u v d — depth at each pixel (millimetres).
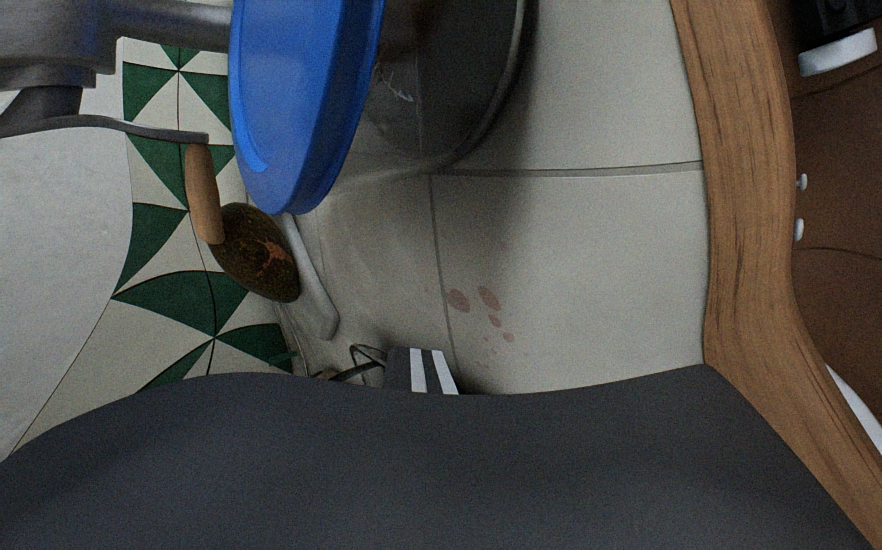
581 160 105
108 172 282
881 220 448
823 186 544
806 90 645
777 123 69
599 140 102
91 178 269
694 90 84
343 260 203
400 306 155
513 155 123
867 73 525
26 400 237
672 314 72
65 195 256
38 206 247
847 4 465
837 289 469
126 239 273
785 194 63
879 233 447
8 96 253
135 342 257
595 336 86
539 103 119
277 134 102
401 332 152
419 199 156
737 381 54
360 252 188
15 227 241
